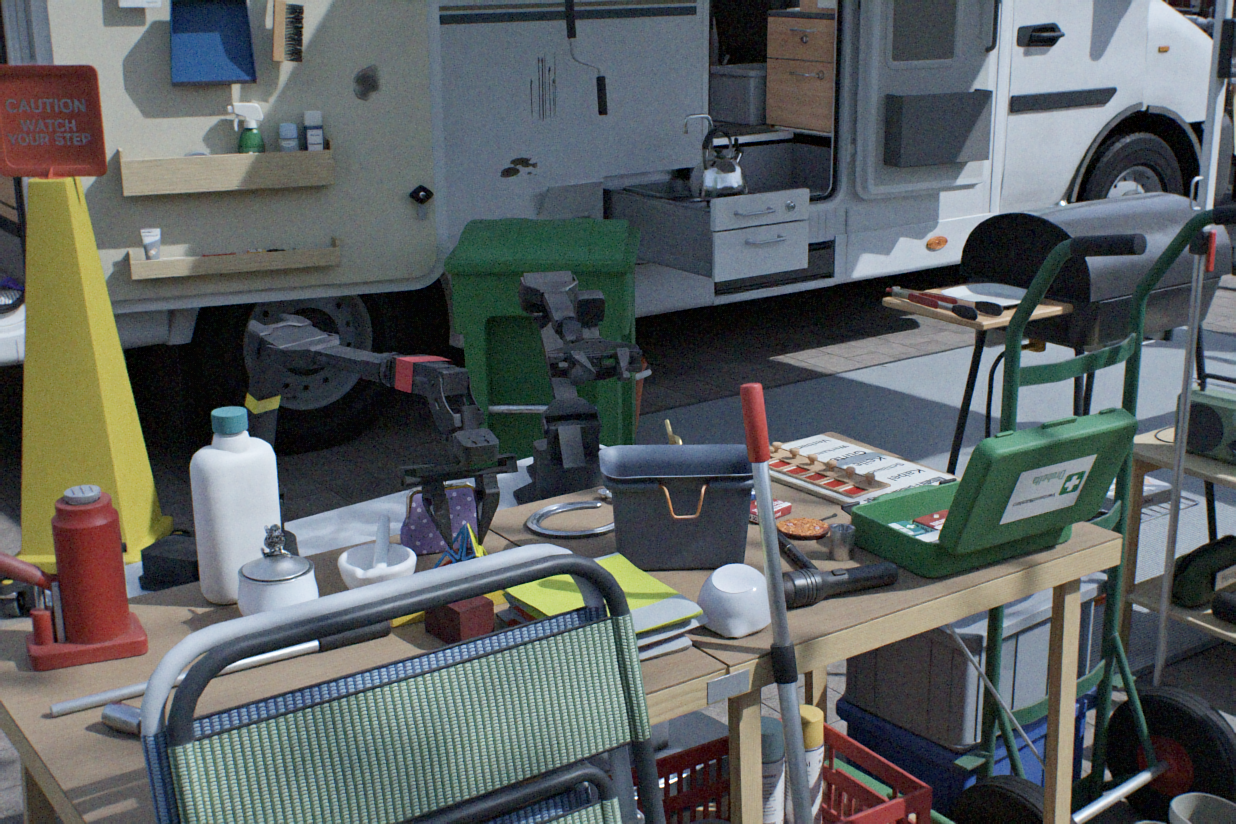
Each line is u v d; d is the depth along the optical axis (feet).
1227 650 11.736
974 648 8.458
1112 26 22.117
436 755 5.048
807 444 8.382
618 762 5.528
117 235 13.897
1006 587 6.748
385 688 4.970
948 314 10.946
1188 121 23.633
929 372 19.336
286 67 14.015
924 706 8.837
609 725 5.429
